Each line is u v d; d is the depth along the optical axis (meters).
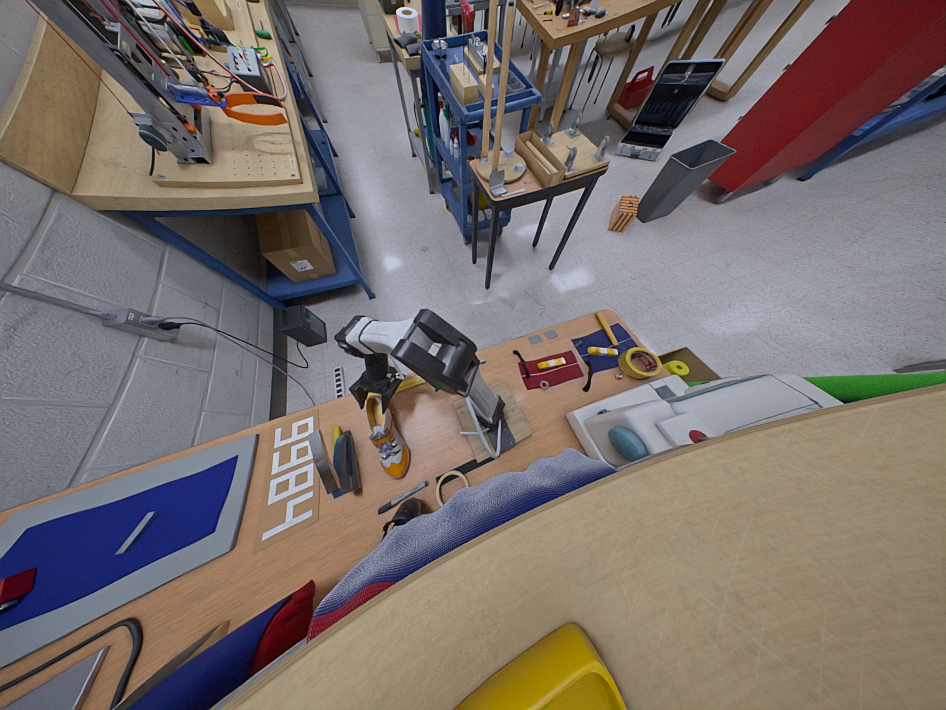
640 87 3.079
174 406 0.967
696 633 0.163
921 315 1.687
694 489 0.193
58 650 0.532
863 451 0.210
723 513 0.188
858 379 0.630
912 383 0.585
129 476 0.626
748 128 2.004
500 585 0.167
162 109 1.016
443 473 0.612
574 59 2.221
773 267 1.900
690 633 0.163
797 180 2.313
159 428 0.915
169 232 1.144
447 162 1.738
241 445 0.644
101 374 0.857
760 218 2.141
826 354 1.579
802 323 1.678
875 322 1.672
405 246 2.102
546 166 1.246
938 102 2.213
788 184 2.300
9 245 0.848
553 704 0.148
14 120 0.989
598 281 1.890
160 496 0.604
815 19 3.447
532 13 2.183
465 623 0.160
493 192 1.207
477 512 0.244
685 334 1.651
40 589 0.555
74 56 1.283
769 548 0.181
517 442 0.646
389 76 3.608
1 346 0.760
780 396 0.440
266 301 1.546
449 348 0.334
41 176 0.957
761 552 0.180
